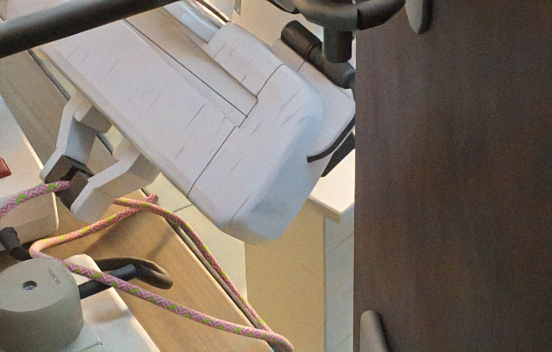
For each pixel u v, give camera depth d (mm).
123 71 690
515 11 257
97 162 818
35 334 638
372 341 436
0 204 740
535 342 268
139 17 698
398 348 419
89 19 295
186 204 2109
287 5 681
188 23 667
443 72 320
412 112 360
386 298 430
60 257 758
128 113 681
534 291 265
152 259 755
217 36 667
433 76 331
